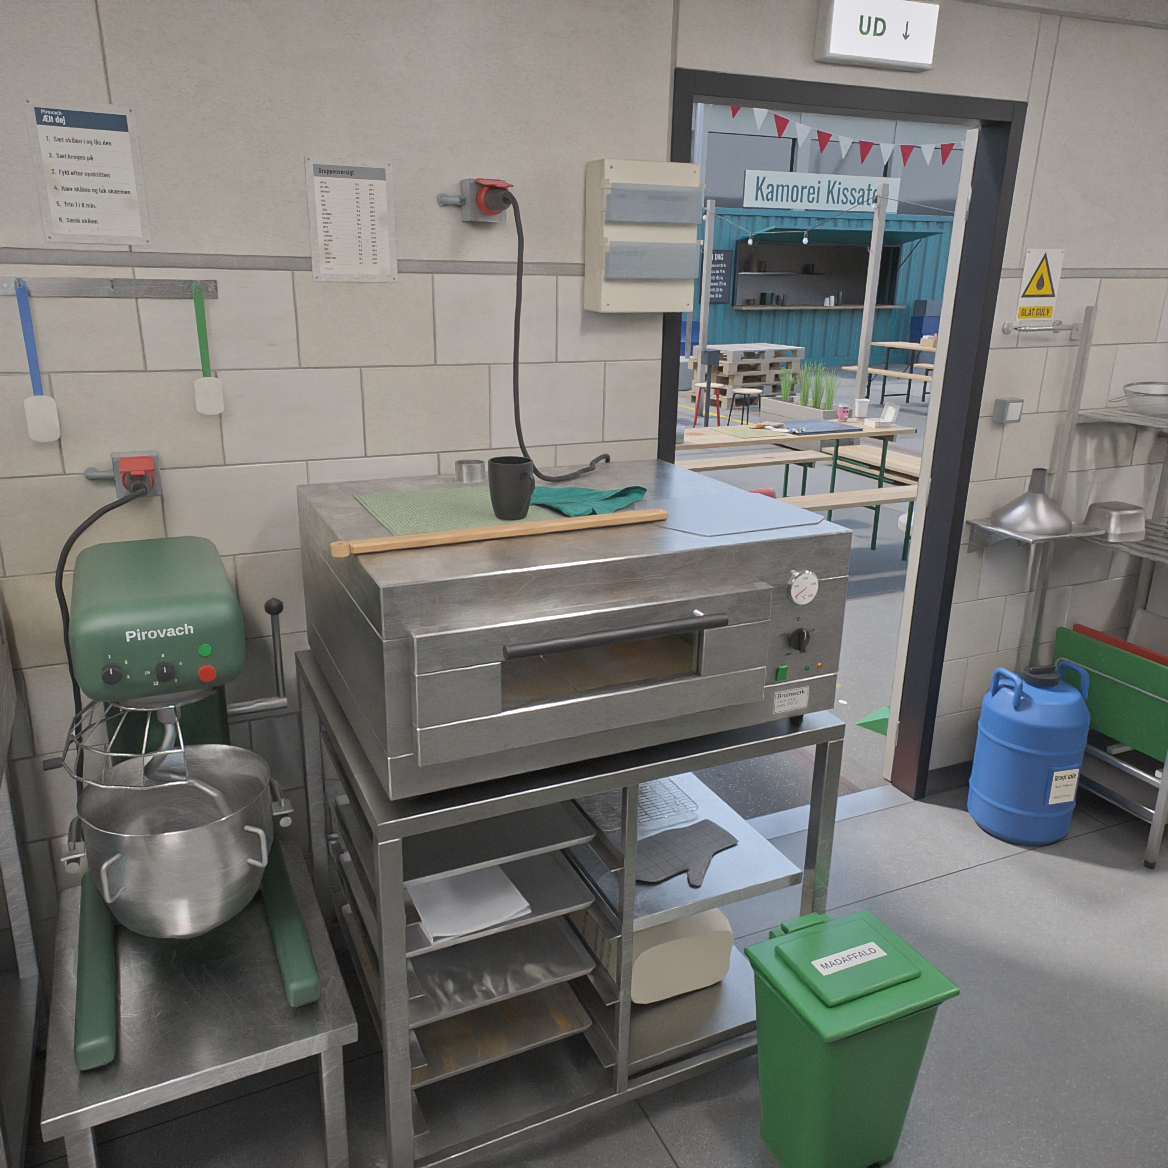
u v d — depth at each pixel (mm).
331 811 2445
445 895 1987
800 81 2405
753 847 2178
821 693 1929
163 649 1579
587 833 1940
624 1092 2013
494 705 1581
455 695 1546
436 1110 2108
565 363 2363
